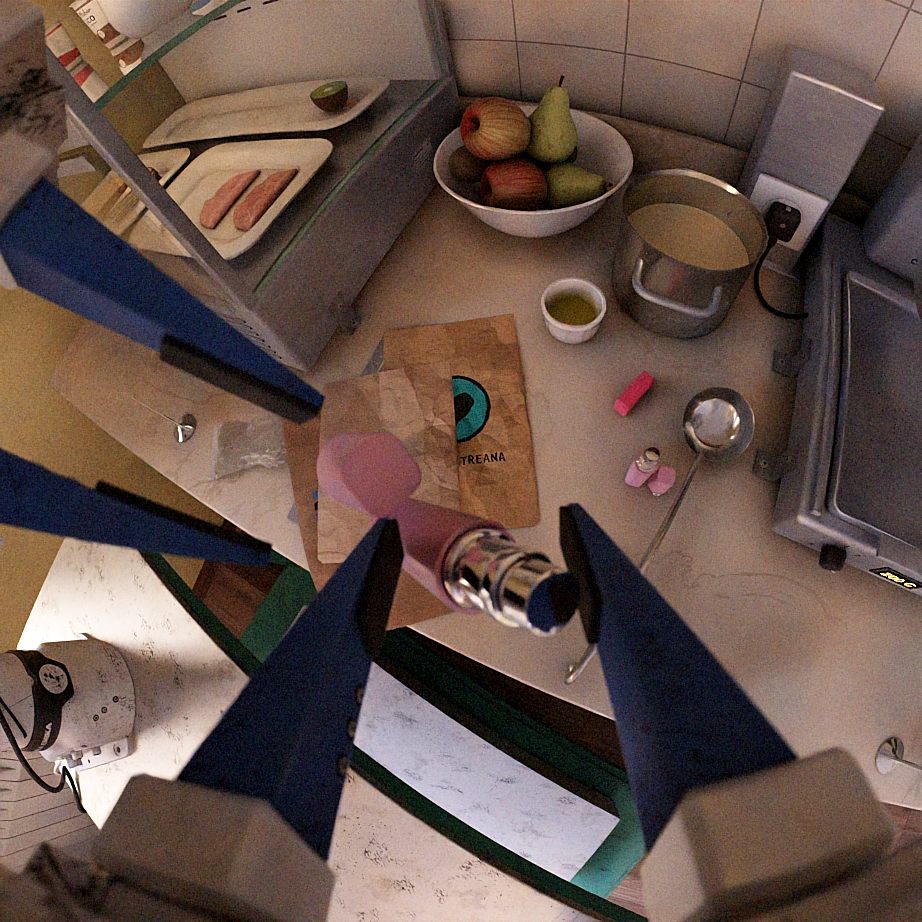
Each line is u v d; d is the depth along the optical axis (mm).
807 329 389
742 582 357
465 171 447
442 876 317
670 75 393
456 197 430
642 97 441
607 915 292
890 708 282
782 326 428
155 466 508
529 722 925
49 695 312
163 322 61
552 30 400
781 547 359
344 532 431
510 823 760
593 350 455
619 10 341
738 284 358
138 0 173
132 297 57
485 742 829
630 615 58
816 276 387
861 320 341
